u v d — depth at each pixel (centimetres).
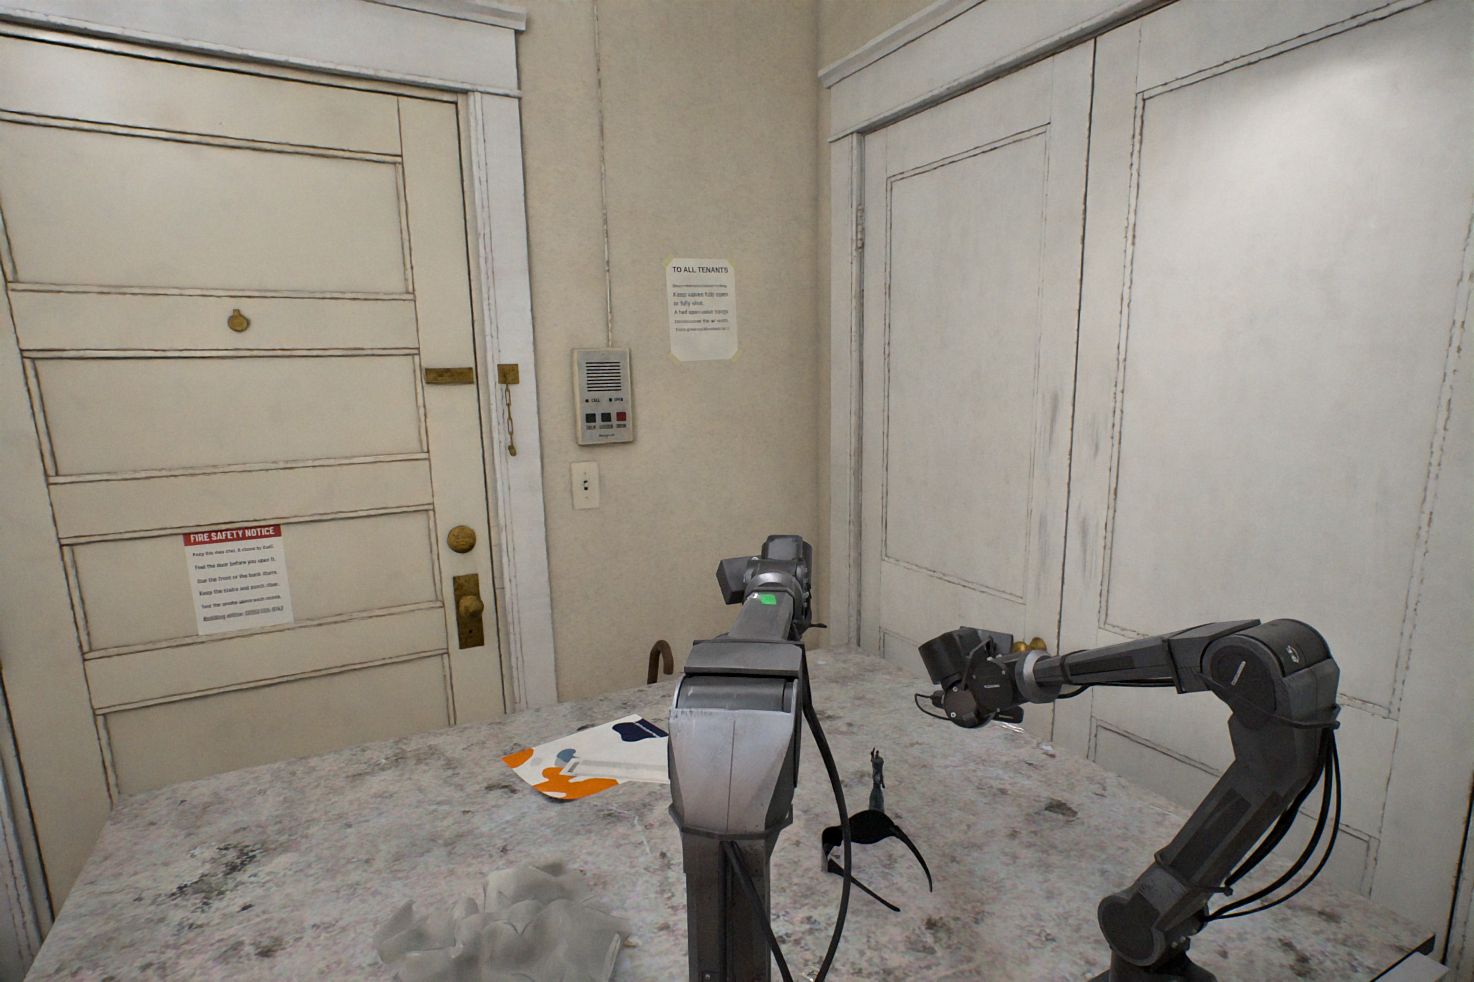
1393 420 103.2
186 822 118.1
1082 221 139.6
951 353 172.9
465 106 163.0
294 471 159.3
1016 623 164.4
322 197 154.6
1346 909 95.3
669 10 180.4
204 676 157.5
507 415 176.2
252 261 150.7
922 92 167.4
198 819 118.8
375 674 174.9
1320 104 106.4
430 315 167.0
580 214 178.5
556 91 171.3
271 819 118.6
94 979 87.5
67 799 149.7
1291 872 64.8
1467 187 94.4
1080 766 130.9
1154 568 136.0
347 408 163.2
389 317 163.2
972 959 88.3
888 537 199.6
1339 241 106.2
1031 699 80.7
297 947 91.6
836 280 201.8
